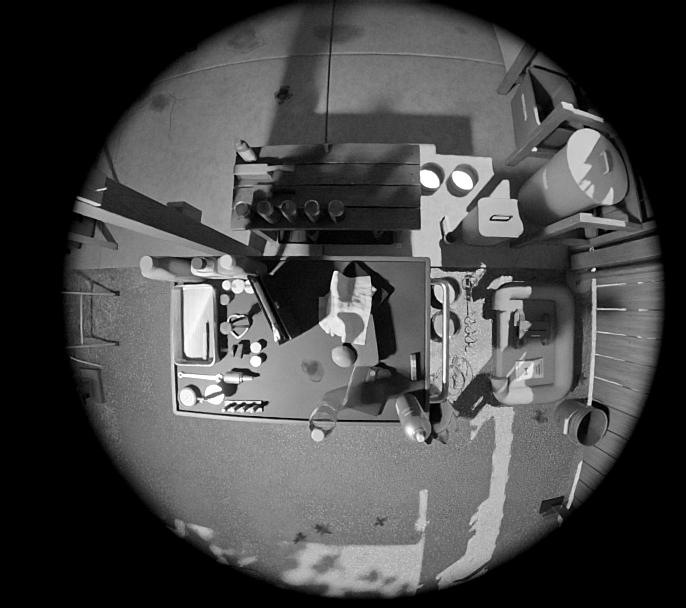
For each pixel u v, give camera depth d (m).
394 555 1.536
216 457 1.565
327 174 1.140
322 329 0.775
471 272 1.586
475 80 1.602
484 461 1.547
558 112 1.038
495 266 1.571
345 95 1.608
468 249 1.576
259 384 0.773
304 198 1.138
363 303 0.722
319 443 1.561
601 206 1.450
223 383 0.774
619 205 1.302
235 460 1.564
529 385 1.492
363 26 1.622
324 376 0.771
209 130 1.613
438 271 1.588
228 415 0.766
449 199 1.584
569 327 1.440
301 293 0.778
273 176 1.143
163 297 1.594
